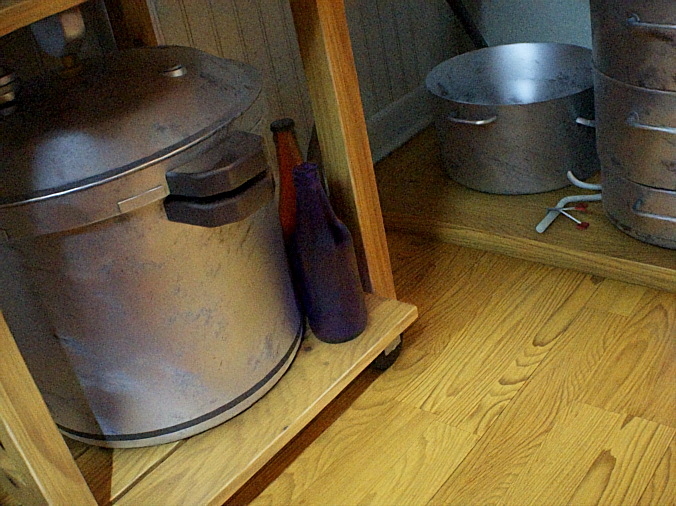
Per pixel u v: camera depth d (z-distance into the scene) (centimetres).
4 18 46.7
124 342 70.2
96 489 73.9
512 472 84.0
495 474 84.2
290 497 86.6
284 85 136.0
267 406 80.7
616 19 96.2
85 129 63.7
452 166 134.6
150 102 66.3
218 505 71.5
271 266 79.1
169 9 113.8
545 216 121.7
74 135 63.4
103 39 106.3
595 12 100.9
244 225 73.9
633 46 95.5
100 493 73.4
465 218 125.5
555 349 100.3
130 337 70.1
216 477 73.0
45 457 62.8
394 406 96.7
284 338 82.4
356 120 86.2
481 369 99.7
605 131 108.0
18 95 68.0
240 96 72.2
